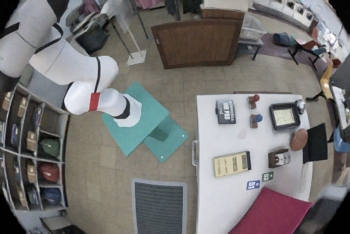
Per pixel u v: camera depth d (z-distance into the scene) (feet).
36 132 3.251
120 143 2.010
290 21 6.428
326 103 3.280
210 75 5.228
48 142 4.040
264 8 6.773
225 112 1.462
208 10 2.783
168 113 2.065
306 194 0.720
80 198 3.983
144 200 3.789
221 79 5.074
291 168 1.028
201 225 1.034
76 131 5.423
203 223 1.043
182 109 4.866
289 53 5.075
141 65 6.125
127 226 3.355
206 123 1.503
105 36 8.283
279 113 1.334
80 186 4.243
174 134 4.524
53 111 5.310
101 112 5.505
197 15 7.477
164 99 5.151
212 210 1.098
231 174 1.197
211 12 2.840
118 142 2.022
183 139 4.406
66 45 0.577
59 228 1.914
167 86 5.359
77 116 5.780
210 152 1.371
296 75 4.463
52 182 3.746
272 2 5.683
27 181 1.893
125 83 5.861
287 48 5.250
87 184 4.258
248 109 1.467
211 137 1.432
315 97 3.381
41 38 0.249
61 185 4.020
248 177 1.167
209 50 4.309
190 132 4.497
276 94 1.460
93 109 1.234
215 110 1.496
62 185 4.058
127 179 4.184
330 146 2.341
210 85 5.049
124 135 2.051
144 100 2.232
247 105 1.488
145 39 6.999
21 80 2.250
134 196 3.885
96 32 6.991
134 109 1.968
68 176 4.515
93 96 1.117
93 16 6.579
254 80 4.805
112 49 7.394
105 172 4.393
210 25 3.184
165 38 3.712
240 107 1.497
